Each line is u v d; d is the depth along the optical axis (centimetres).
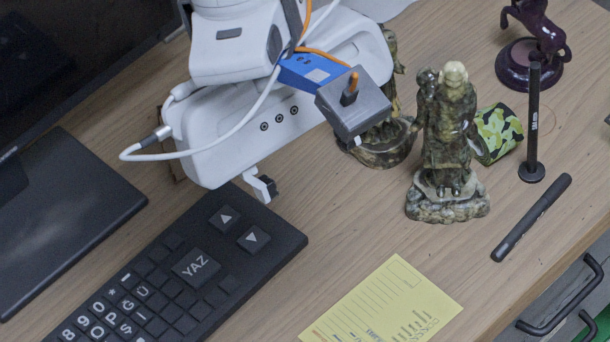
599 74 173.7
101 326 153.3
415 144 168.3
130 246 161.2
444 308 156.5
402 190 164.9
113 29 155.6
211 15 110.5
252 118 117.4
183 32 178.1
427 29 177.8
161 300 155.0
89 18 151.5
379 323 155.6
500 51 174.7
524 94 172.2
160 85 173.6
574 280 178.8
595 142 168.3
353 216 163.0
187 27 112.8
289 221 162.8
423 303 156.8
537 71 150.4
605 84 172.9
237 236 159.8
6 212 162.2
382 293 157.5
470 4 179.9
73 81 155.5
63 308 157.0
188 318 153.7
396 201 164.1
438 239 161.3
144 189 165.4
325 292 157.8
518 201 163.9
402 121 165.5
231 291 155.5
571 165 166.6
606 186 165.0
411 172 166.2
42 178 164.6
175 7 161.9
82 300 157.5
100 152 168.3
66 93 155.7
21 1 142.1
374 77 123.0
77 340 153.0
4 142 152.5
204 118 114.2
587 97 171.9
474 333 154.9
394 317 155.9
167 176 166.3
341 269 159.3
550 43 166.8
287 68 112.1
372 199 164.2
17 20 143.3
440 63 174.8
